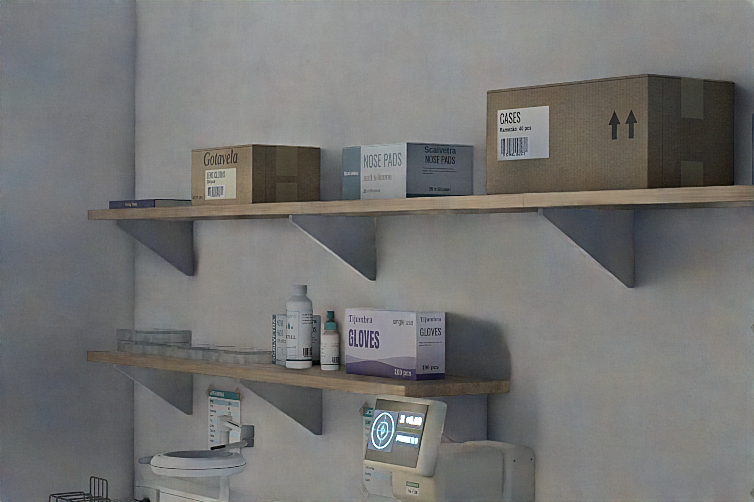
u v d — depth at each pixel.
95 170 4.259
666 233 2.833
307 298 3.449
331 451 3.615
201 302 4.053
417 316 3.126
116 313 4.292
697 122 2.644
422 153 3.107
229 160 3.567
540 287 3.084
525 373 3.117
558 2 3.048
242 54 3.908
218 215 3.526
